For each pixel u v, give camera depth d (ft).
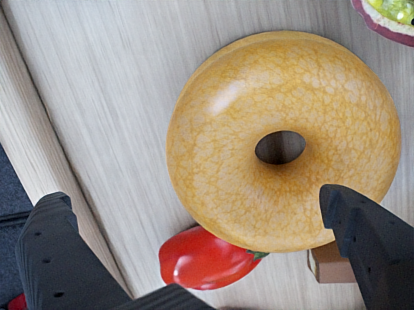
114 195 0.671
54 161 0.608
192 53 0.551
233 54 0.449
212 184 0.491
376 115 0.442
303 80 0.426
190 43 0.545
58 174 0.613
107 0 0.523
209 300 0.778
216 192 0.497
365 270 0.269
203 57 0.553
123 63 0.563
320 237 0.523
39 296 0.197
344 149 0.463
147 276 0.756
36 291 0.201
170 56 0.555
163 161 0.635
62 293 0.201
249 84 0.433
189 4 0.521
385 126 0.450
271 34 0.476
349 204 0.297
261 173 0.534
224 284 0.664
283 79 0.427
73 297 0.195
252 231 0.522
